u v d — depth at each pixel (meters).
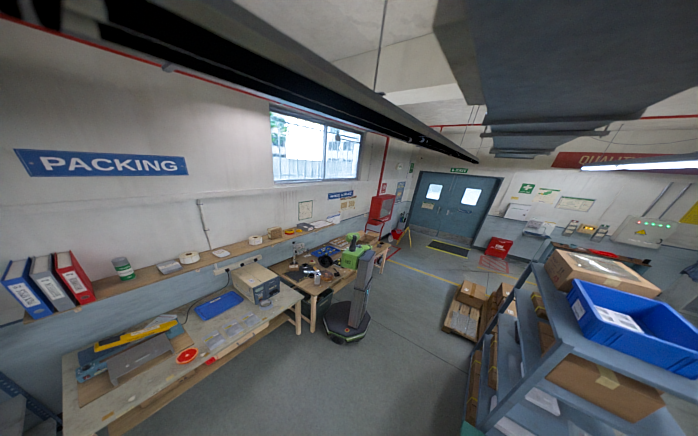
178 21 0.266
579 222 3.623
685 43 0.300
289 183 2.203
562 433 0.941
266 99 1.567
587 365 0.808
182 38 0.268
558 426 0.966
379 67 1.350
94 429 0.918
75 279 0.988
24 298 0.888
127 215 1.246
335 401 1.575
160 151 1.261
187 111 1.295
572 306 0.983
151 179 1.274
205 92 1.332
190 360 1.218
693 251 3.003
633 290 0.964
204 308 1.667
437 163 4.721
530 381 0.877
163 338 1.313
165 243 1.455
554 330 0.849
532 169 3.776
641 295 0.955
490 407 1.276
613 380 0.754
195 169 1.439
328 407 1.534
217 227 1.708
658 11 0.248
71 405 0.995
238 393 1.583
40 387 1.212
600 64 0.371
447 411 1.561
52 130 0.943
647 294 0.943
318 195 2.576
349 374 1.782
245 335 1.468
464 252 4.568
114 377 1.073
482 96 0.635
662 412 0.797
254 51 0.331
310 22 1.115
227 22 0.290
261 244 1.890
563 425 0.972
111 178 1.141
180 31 0.268
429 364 1.923
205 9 0.268
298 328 2.083
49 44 0.866
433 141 1.314
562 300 1.043
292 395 1.595
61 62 0.902
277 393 1.601
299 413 1.485
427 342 2.162
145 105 1.144
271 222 2.139
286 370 1.778
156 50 0.300
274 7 1.021
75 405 0.997
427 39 1.150
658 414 0.789
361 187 3.351
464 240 5.034
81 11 0.212
